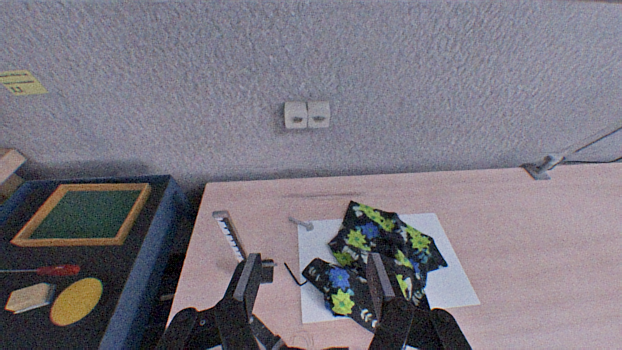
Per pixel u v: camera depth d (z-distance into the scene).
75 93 0.586
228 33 0.520
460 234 0.697
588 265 0.644
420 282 0.565
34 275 0.525
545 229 0.718
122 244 0.578
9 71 0.531
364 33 0.546
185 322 0.110
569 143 0.915
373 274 0.146
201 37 0.520
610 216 0.759
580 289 0.600
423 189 0.810
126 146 0.724
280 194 0.774
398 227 0.667
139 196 0.646
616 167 0.921
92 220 0.618
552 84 0.701
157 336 1.006
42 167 0.755
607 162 0.928
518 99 0.731
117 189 0.685
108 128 0.670
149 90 0.599
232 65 0.572
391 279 0.141
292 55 0.568
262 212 0.725
